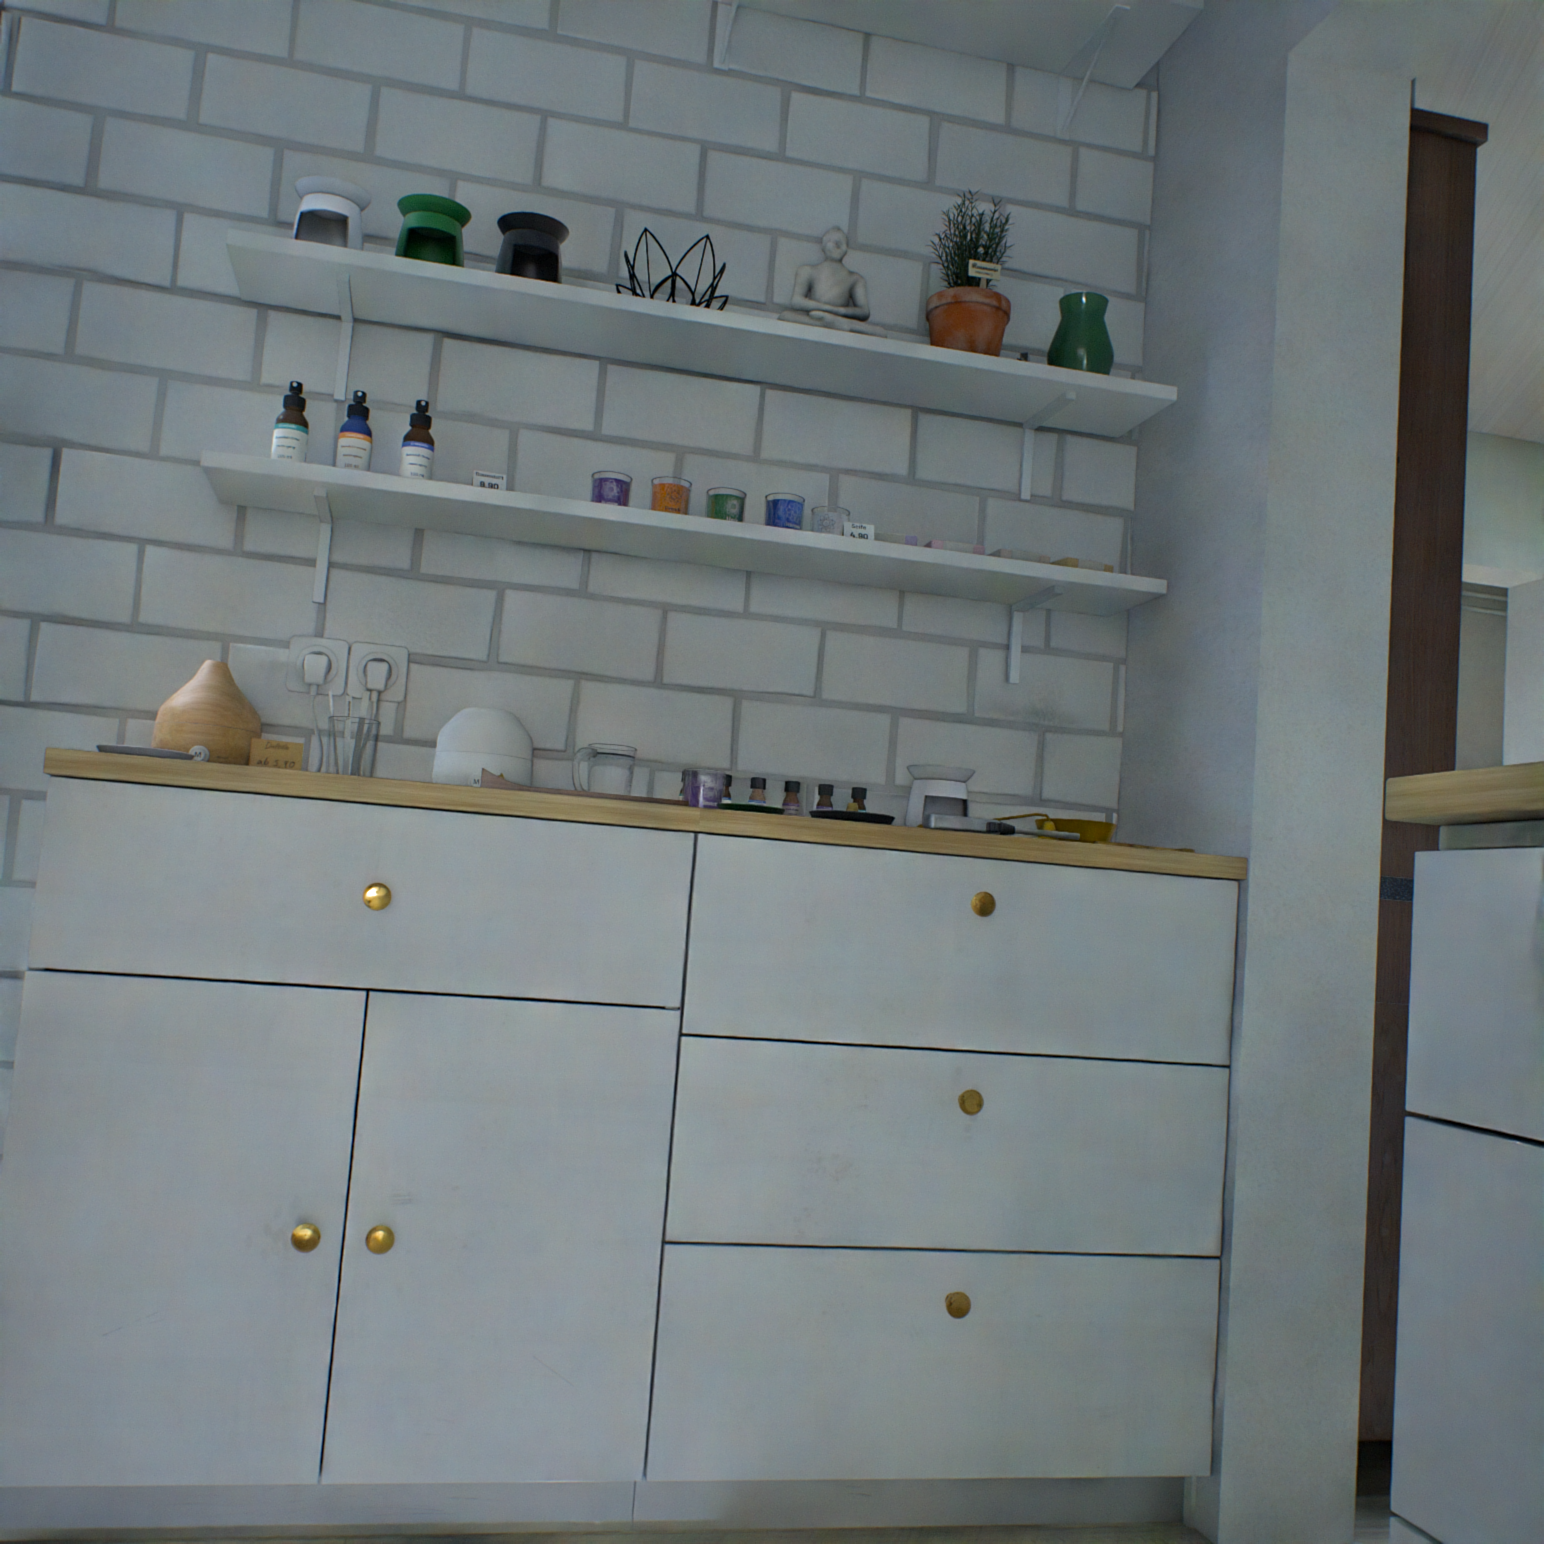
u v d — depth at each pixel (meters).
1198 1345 1.994
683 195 2.344
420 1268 1.776
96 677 2.099
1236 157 2.263
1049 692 2.427
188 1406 1.709
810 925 1.914
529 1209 1.810
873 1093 1.917
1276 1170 2.018
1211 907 2.043
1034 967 1.979
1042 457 2.453
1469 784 0.963
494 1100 1.809
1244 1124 2.012
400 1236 1.774
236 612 2.150
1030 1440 1.932
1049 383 2.259
